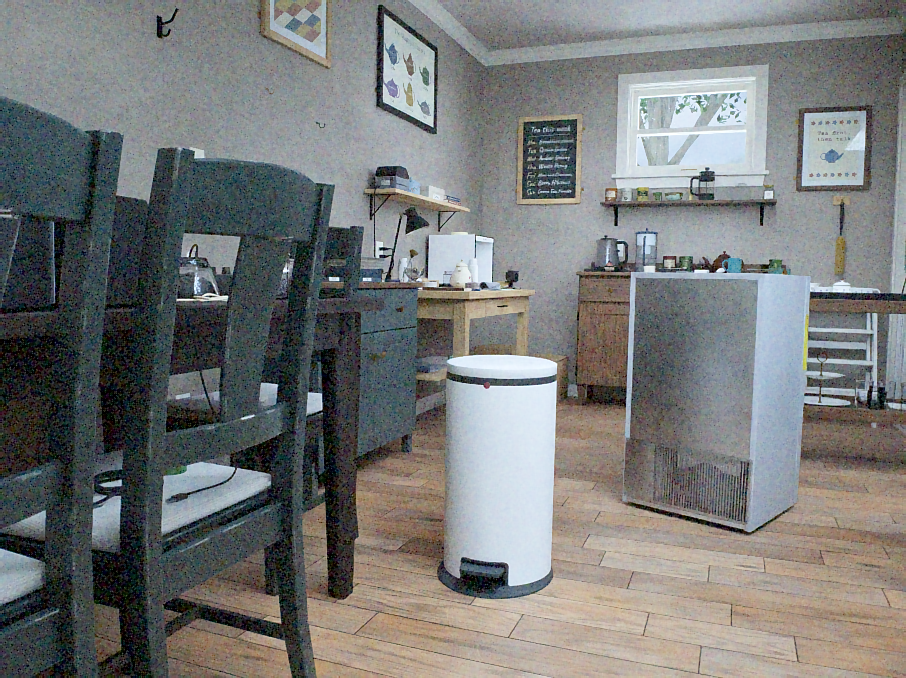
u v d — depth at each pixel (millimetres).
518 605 1822
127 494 940
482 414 1873
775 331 2369
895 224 4303
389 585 1929
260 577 1960
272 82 2887
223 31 2595
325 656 1555
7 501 735
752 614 1781
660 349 2531
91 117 2078
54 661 831
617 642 1637
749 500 2330
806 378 4435
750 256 4693
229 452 1070
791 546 2250
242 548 1163
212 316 1237
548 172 5125
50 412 821
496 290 3852
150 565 945
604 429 4020
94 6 2062
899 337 4283
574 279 5121
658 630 1696
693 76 4727
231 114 2663
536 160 5150
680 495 2669
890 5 4079
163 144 2352
